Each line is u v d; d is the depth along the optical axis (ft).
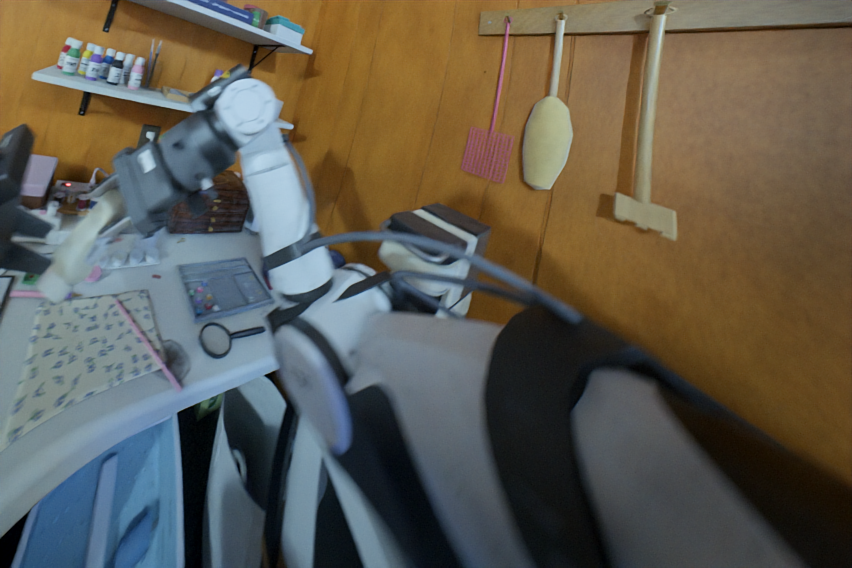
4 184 0.592
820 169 0.933
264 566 1.137
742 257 0.963
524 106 1.537
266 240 0.822
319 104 3.407
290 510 1.133
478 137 1.748
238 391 2.085
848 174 0.918
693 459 0.285
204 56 3.110
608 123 1.197
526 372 0.345
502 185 1.521
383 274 0.722
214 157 0.913
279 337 0.608
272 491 1.161
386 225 1.304
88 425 0.826
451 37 2.141
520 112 1.550
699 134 1.038
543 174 1.262
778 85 0.988
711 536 0.270
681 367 1.001
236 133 0.942
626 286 1.074
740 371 0.955
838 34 0.971
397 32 2.658
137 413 0.893
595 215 1.159
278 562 1.138
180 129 0.983
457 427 0.363
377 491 0.407
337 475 0.999
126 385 0.962
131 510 1.666
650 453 0.291
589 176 1.203
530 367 0.346
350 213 2.526
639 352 0.350
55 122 2.420
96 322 1.208
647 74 1.091
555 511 0.299
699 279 0.994
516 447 0.322
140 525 1.599
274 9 3.540
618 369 0.341
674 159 1.057
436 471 0.375
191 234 2.303
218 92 1.081
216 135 0.932
